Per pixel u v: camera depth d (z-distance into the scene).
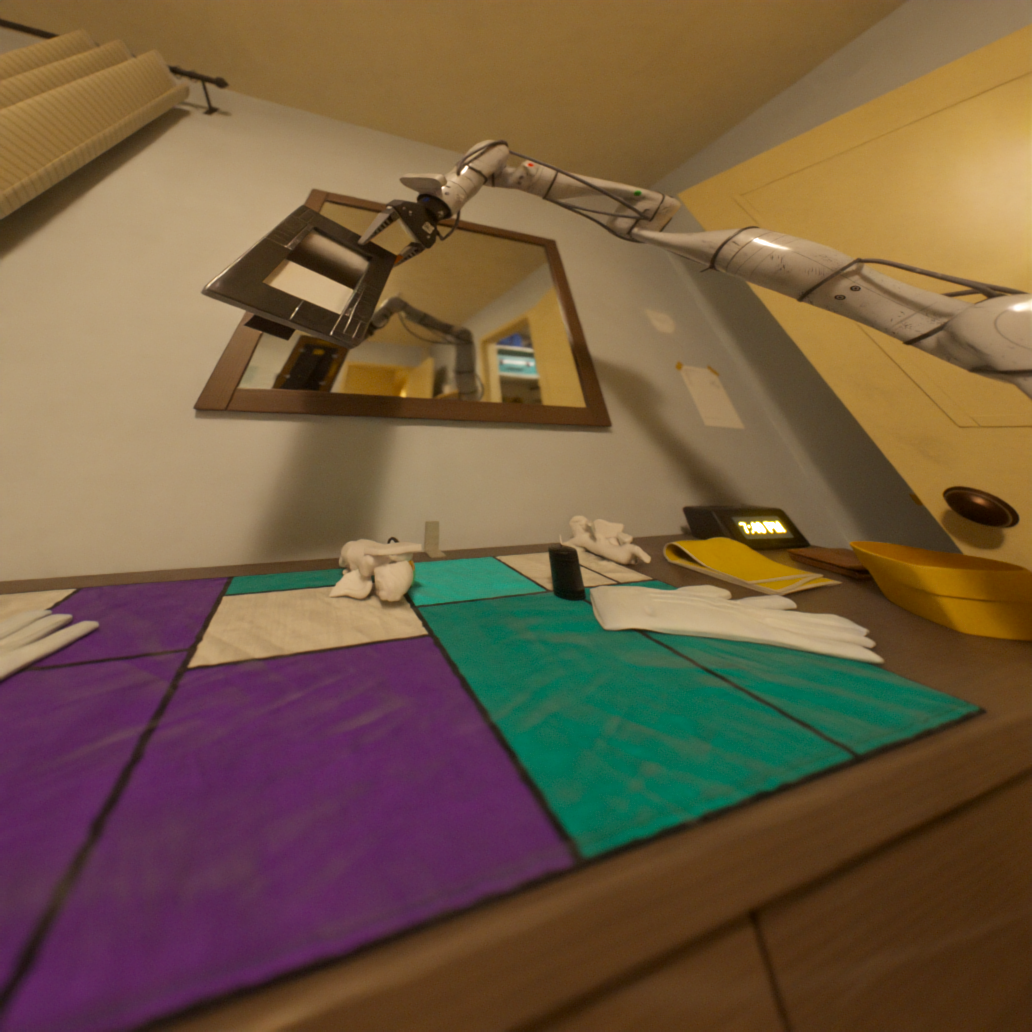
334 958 0.109
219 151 0.995
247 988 0.102
